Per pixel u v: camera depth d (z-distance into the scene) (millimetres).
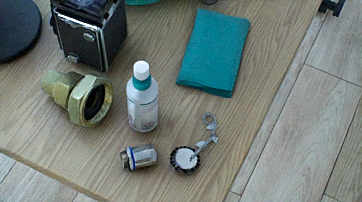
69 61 880
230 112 845
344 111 1732
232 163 802
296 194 1586
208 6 949
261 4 956
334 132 1693
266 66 891
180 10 942
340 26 1903
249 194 1580
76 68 874
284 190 1590
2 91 847
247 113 845
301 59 1826
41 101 841
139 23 924
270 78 879
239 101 855
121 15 832
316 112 1726
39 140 808
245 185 1594
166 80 869
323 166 1634
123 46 899
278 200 1574
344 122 1712
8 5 911
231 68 865
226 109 847
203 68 863
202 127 830
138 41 905
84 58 851
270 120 1705
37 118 826
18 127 817
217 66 865
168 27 922
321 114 1723
